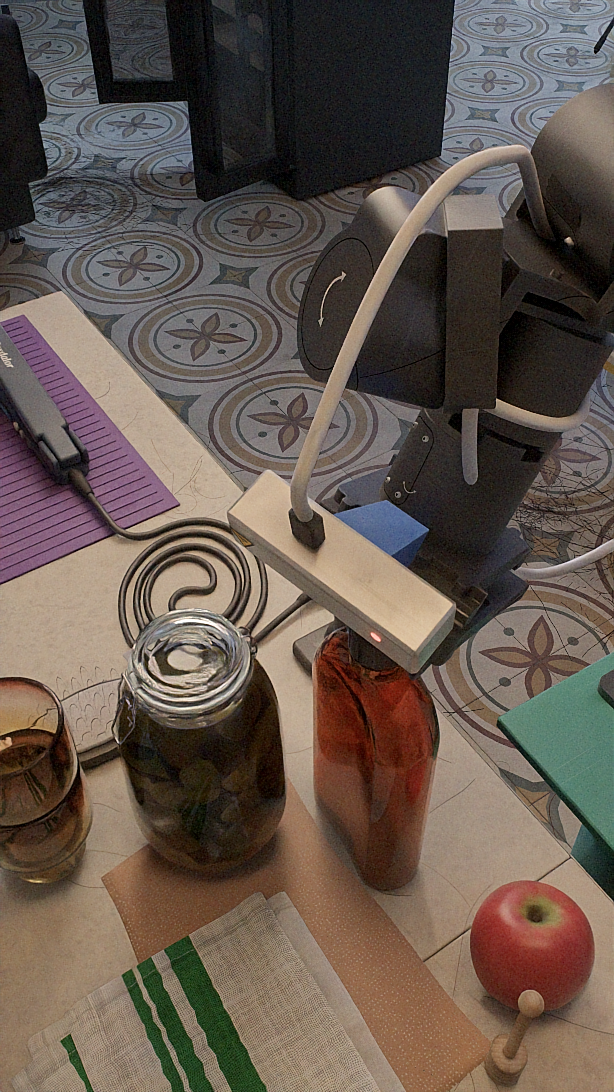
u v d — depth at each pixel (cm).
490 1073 54.4
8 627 77.7
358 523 37.3
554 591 184.8
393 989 58.2
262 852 64.3
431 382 36.1
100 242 276.0
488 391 35.7
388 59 274.9
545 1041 56.2
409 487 41.7
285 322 247.4
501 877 62.9
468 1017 57.1
